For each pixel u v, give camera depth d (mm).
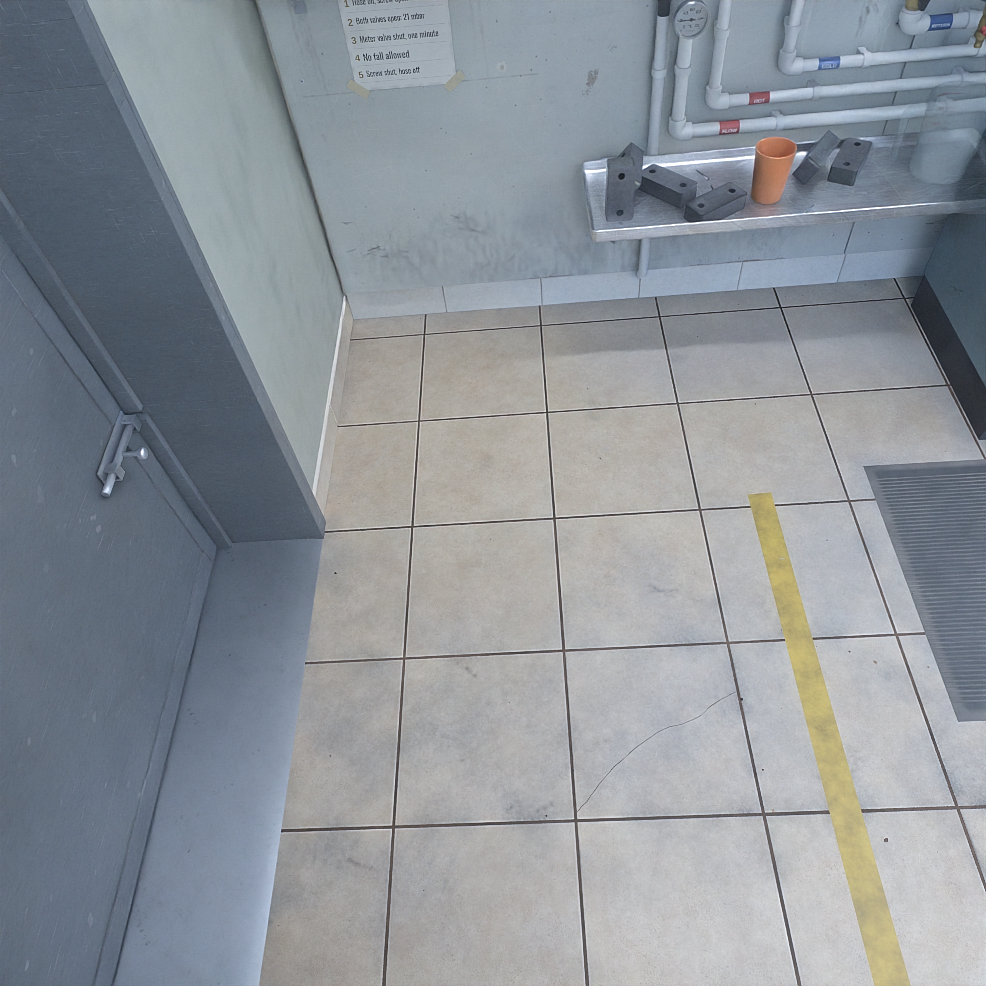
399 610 1521
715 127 1570
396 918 1199
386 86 1539
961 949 1111
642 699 1372
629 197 1473
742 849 1214
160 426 1351
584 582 1523
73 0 829
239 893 1235
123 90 923
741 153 1598
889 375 1774
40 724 1051
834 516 1562
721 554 1533
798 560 1510
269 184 1466
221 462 1432
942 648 1376
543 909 1189
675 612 1467
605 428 1754
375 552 1608
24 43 850
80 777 1131
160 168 1004
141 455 1248
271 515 1569
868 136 1574
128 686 1273
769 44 1486
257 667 1469
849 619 1427
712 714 1345
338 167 1677
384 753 1355
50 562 1093
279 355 1463
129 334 1184
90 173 973
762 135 1630
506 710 1382
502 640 1464
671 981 1119
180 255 1071
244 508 1549
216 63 1243
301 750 1371
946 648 1374
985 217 1562
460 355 1939
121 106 915
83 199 1001
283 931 1202
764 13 1442
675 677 1390
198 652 1500
